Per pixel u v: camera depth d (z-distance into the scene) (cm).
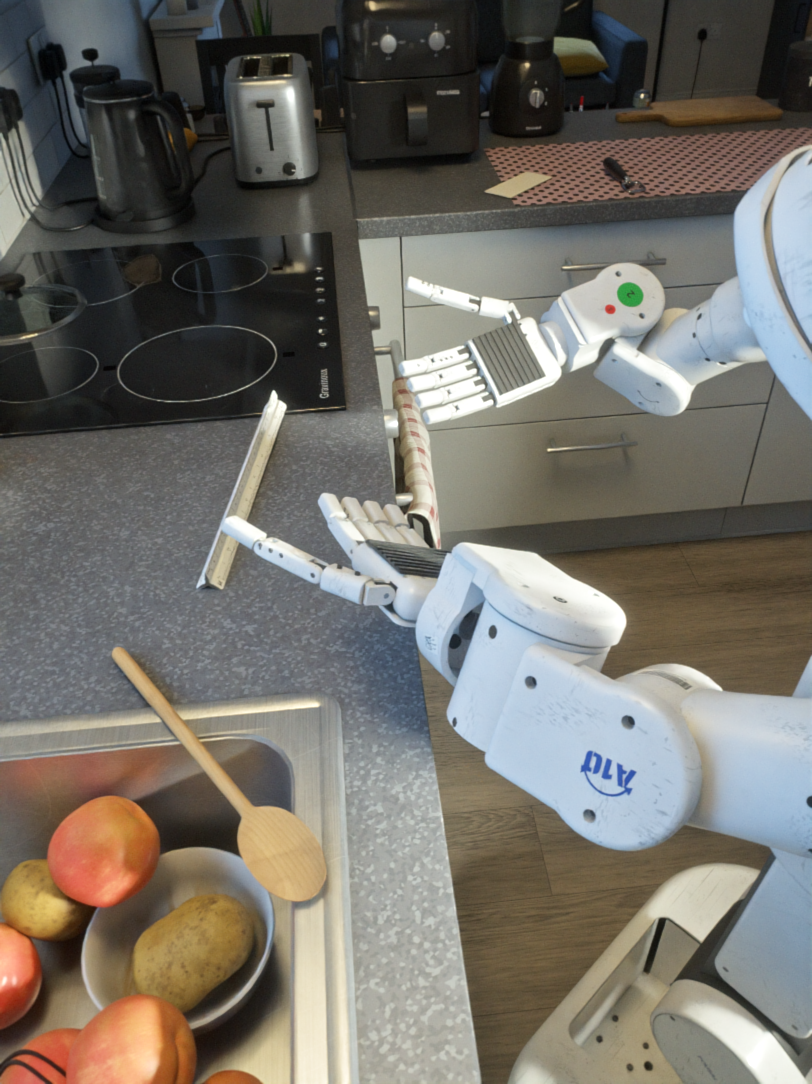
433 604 55.5
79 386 113.9
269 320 126.9
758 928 73.8
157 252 148.3
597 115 205.4
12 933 69.5
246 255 145.9
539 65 185.4
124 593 84.0
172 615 81.4
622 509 210.2
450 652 57.5
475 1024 138.9
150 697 72.0
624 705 42.8
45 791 72.0
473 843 163.2
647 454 200.5
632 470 203.0
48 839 75.5
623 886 155.7
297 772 67.3
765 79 505.5
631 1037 116.4
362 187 172.0
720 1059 80.5
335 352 118.6
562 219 162.1
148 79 299.5
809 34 463.2
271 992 71.6
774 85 496.0
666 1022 84.6
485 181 172.2
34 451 103.6
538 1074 98.9
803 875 58.7
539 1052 100.7
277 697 72.9
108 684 75.2
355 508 70.8
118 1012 58.6
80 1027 70.1
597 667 49.4
